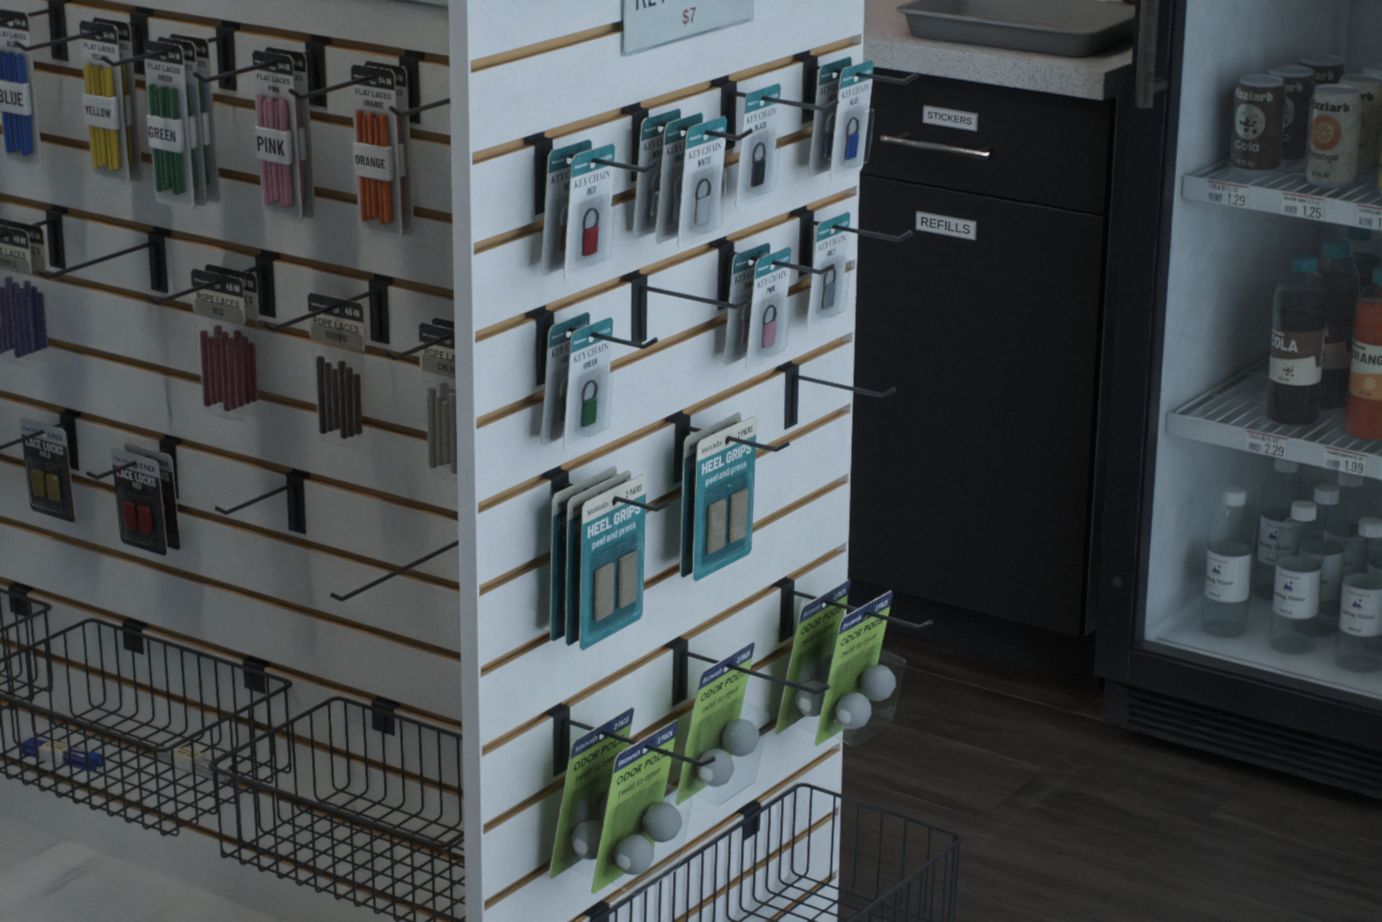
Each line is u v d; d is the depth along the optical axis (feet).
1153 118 12.010
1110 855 12.124
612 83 8.301
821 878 10.318
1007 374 13.242
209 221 9.795
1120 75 12.581
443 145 9.116
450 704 9.775
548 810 8.782
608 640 8.867
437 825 9.971
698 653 9.318
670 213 8.429
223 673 10.379
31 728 11.086
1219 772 12.875
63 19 9.914
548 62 8.031
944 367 13.426
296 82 9.201
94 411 10.386
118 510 10.227
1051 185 12.843
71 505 10.426
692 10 8.531
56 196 10.190
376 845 10.172
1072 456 13.166
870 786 12.714
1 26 9.794
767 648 9.676
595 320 8.468
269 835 10.478
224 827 10.607
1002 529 13.490
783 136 9.195
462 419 8.102
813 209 9.384
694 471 8.856
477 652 8.316
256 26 9.485
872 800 12.586
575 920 9.109
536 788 8.704
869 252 13.487
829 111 9.147
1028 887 11.855
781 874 10.068
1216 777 12.827
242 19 9.455
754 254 8.925
